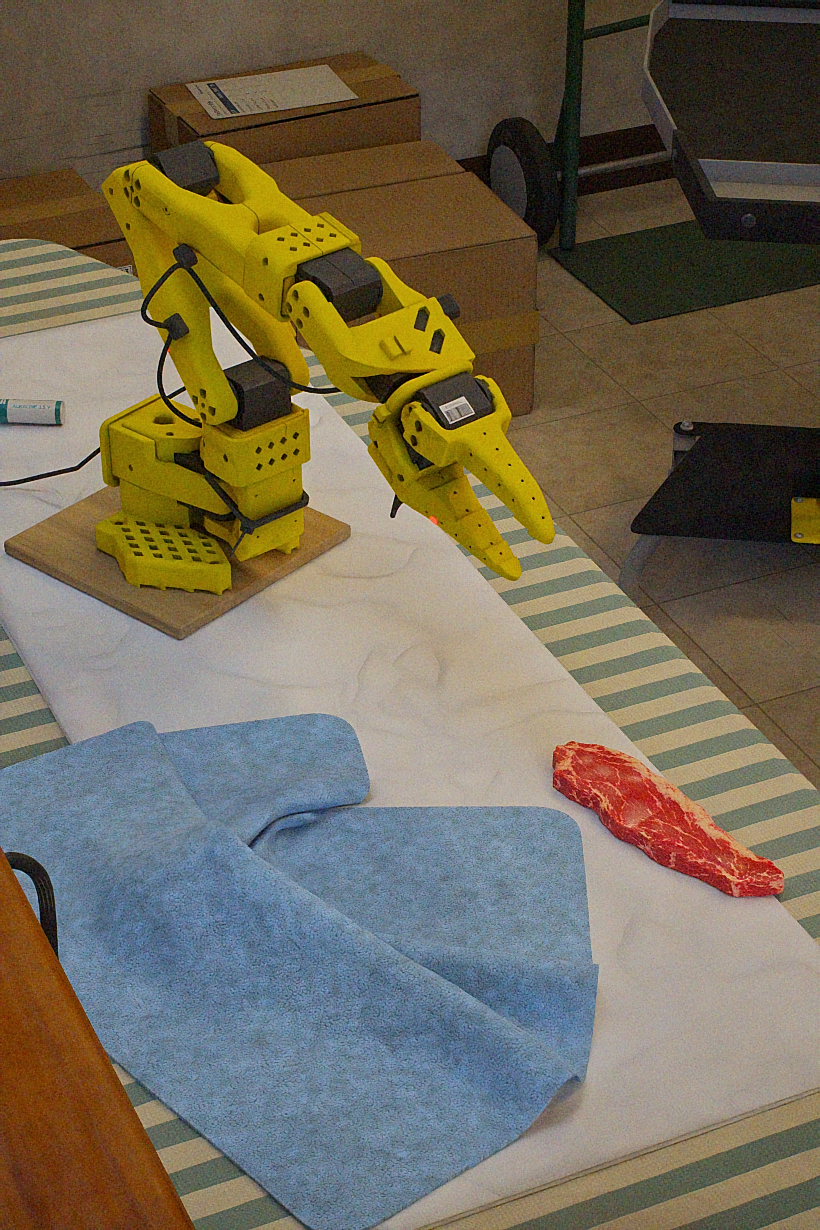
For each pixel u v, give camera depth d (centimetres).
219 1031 107.5
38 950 56.6
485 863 116.8
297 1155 101.2
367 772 122.5
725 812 120.9
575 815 120.2
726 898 114.9
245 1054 106.1
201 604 134.4
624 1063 105.8
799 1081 104.8
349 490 146.4
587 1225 98.6
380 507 144.7
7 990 55.5
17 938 57.0
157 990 109.6
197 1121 103.2
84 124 356.6
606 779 121.0
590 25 383.8
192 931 109.8
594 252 379.0
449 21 373.1
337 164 343.5
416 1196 99.1
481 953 107.8
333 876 116.0
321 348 118.6
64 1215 49.9
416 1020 105.8
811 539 291.6
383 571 138.8
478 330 327.3
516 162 372.5
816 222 213.0
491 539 118.3
